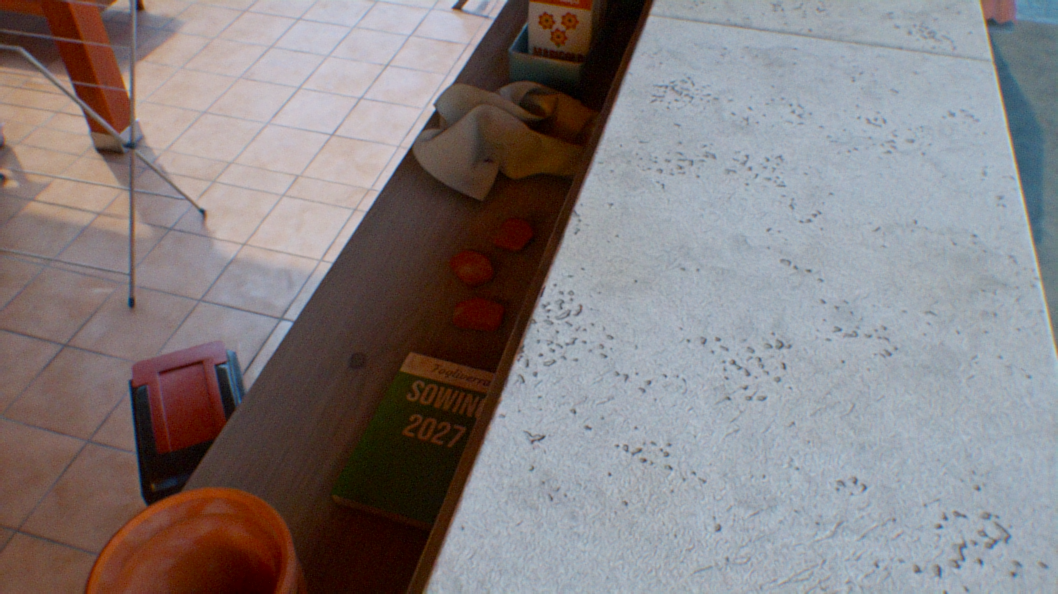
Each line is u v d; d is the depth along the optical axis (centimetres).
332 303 81.3
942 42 71.3
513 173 94.5
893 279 50.5
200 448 207.1
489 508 39.3
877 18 74.3
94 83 353.2
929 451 41.7
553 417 43.1
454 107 100.0
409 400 71.5
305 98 409.5
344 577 61.4
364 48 444.6
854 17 74.4
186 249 331.0
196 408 213.0
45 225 340.8
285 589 46.1
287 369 75.4
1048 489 40.2
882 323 47.9
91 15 341.5
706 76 67.1
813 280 50.4
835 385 44.7
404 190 94.0
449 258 86.0
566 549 37.9
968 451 41.7
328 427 70.9
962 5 76.1
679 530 38.6
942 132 61.7
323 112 400.9
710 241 52.9
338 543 63.3
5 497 251.7
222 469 67.9
